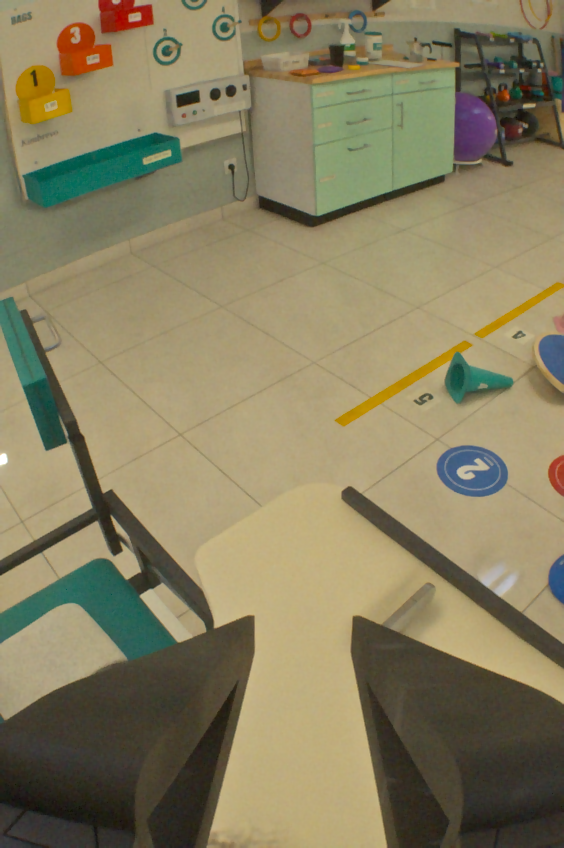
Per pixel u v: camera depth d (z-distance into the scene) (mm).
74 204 2977
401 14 3617
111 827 61
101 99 2730
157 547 1074
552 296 2764
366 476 1962
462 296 2780
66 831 59
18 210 2795
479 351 2444
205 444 2117
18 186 2691
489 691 84
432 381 2311
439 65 3304
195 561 499
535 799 59
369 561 488
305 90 2924
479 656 415
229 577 484
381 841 317
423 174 3721
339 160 3238
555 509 1799
